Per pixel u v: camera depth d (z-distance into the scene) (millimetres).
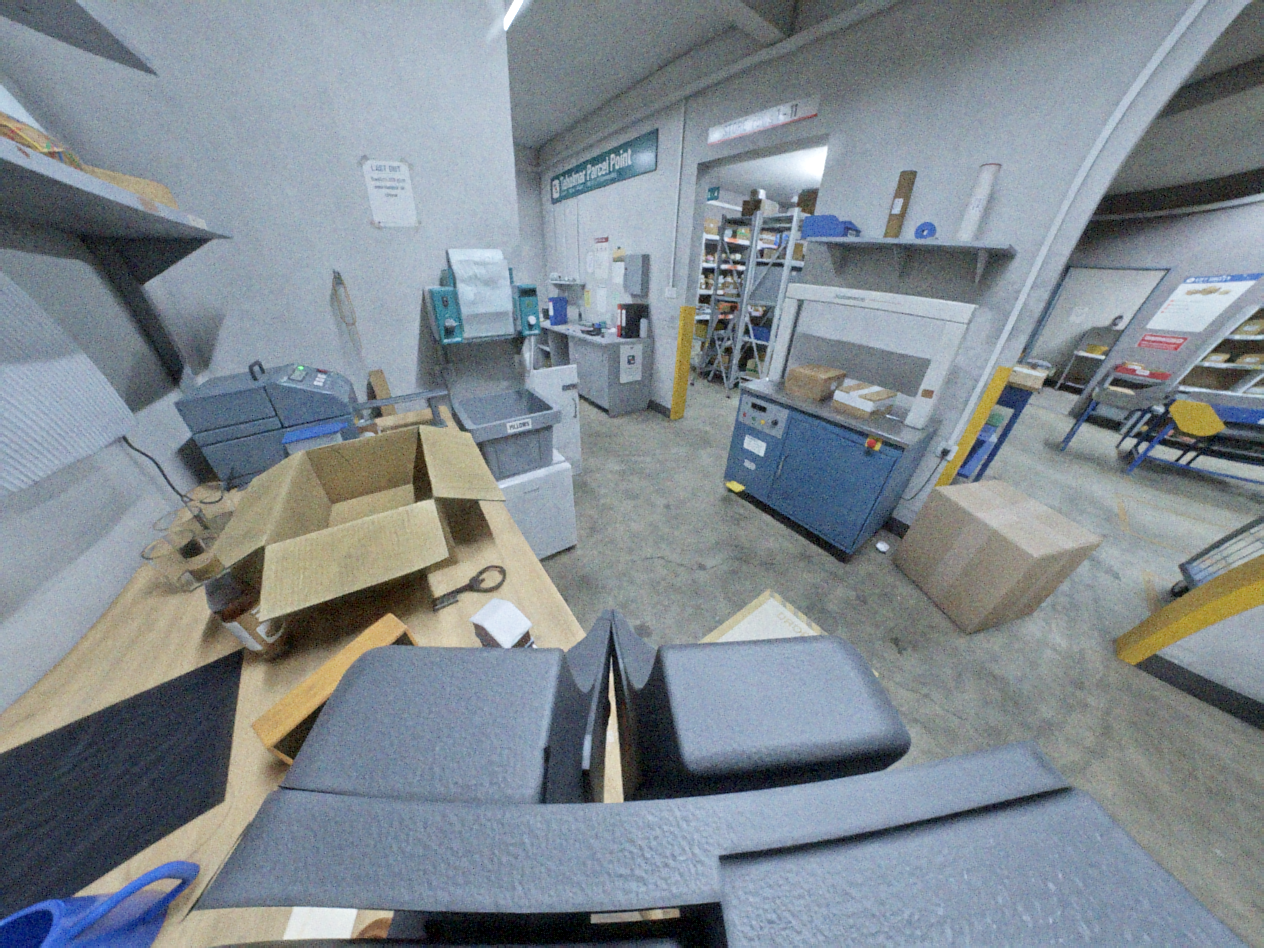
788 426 1812
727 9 1407
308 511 601
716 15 1690
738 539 1954
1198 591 1094
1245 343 3123
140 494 602
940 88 1216
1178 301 3350
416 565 453
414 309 1284
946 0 1116
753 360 4215
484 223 1281
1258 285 3020
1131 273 4900
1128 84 900
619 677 77
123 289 673
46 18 513
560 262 4432
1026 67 1026
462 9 918
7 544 390
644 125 2596
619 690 80
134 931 218
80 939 200
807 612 1526
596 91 2635
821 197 1772
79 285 585
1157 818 829
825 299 1649
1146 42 871
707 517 2124
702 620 1488
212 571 353
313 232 996
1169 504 2355
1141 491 2532
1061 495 2442
